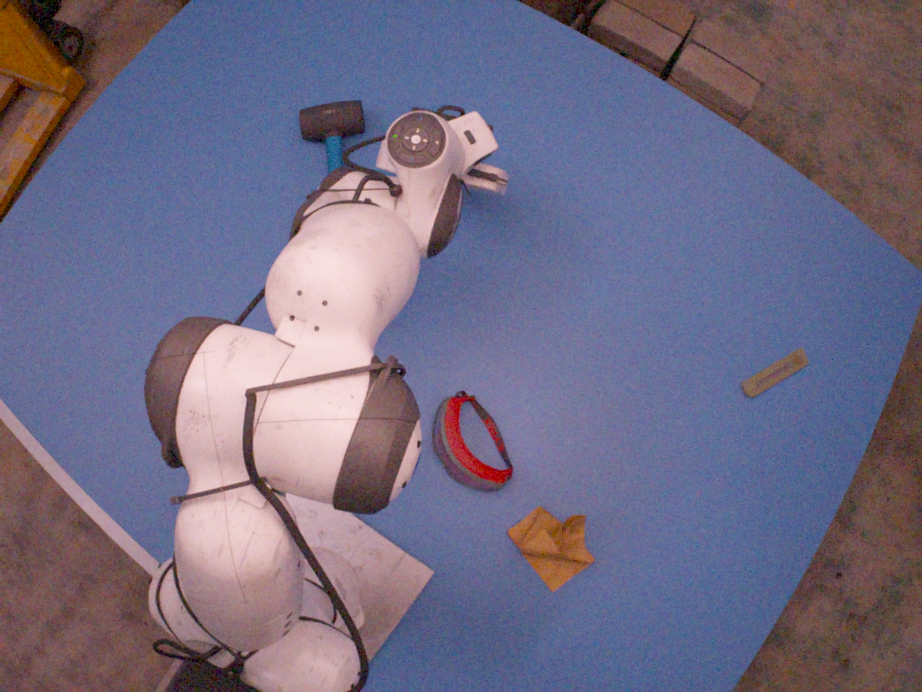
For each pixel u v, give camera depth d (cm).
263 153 114.5
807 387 105.6
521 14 122.4
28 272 109.2
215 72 119.0
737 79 137.4
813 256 111.3
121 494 100.2
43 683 167.4
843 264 111.1
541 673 94.8
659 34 139.8
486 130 84.9
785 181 114.7
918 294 110.1
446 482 101.7
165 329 106.8
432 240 76.3
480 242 110.8
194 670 170.4
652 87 118.8
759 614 96.7
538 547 95.5
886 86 223.0
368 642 94.1
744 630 96.1
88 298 108.0
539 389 105.2
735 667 94.6
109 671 169.7
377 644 94.1
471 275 109.4
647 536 99.9
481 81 118.3
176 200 112.4
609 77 119.0
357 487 42.8
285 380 42.9
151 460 101.6
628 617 96.9
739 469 102.4
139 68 119.8
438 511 100.7
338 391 43.6
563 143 115.4
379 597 95.8
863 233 112.7
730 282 109.8
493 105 117.0
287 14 122.4
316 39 120.7
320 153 114.5
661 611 97.1
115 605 175.0
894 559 179.9
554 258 110.3
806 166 211.8
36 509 181.0
